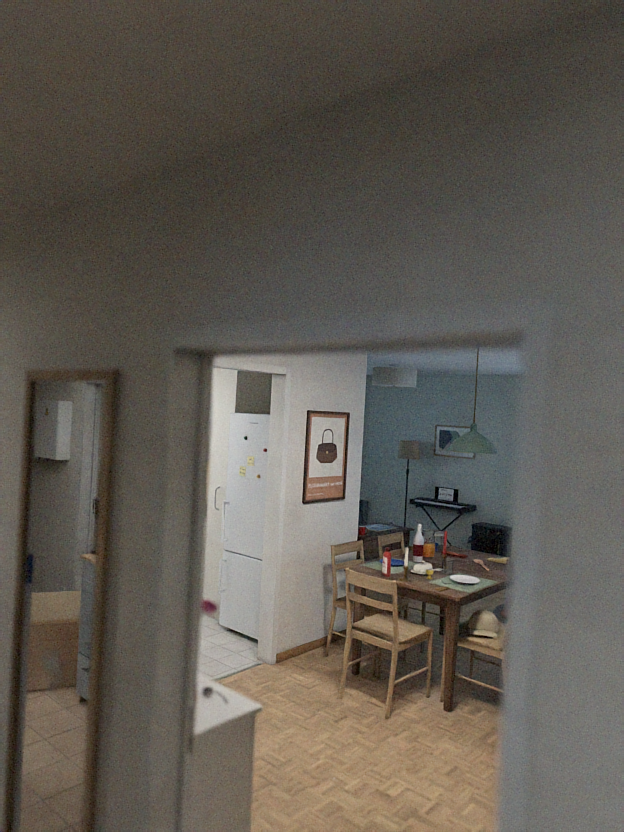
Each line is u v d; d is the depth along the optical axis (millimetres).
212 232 1441
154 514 1546
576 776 881
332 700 4056
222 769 2011
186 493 1568
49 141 1469
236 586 5116
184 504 1565
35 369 2000
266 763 3293
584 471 886
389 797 3056
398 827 2836
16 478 2065
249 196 1362
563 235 915
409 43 1008
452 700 3991
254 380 5445
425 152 1073
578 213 902
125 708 1613
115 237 1712
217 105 1250
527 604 928
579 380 894
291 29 988
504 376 7922
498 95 989
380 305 1126
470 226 1014
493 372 7612
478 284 1001
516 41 972
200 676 2314
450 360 6367
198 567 1607
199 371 1581
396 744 3554
